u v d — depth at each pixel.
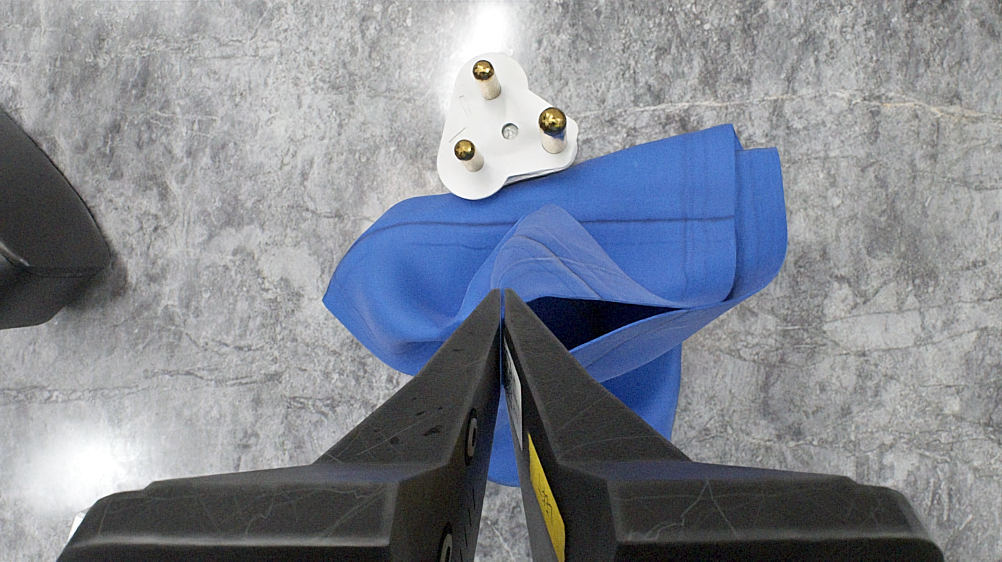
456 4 0.237
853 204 0.225
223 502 0.050
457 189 0.210
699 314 0.175
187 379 0.252
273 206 0.246
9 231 0.208
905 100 0.222
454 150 0.191
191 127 0.249
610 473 0.059
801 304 0.227
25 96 0.256
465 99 0.209
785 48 0.226
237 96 0.247
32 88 0.256
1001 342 0.220
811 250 0.226
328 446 0.246
